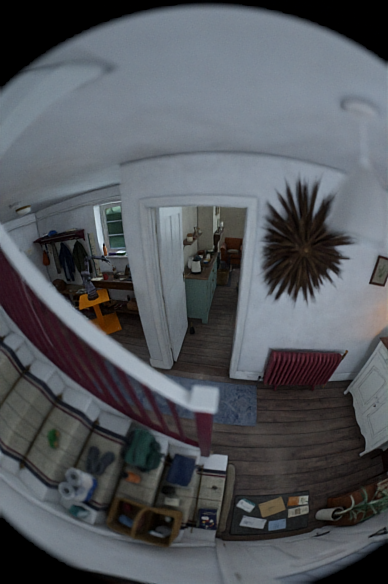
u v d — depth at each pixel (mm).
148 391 763
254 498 981
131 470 832
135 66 139
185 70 191
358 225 317
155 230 1561
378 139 286
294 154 888
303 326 1714
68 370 896
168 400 754
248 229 1322
